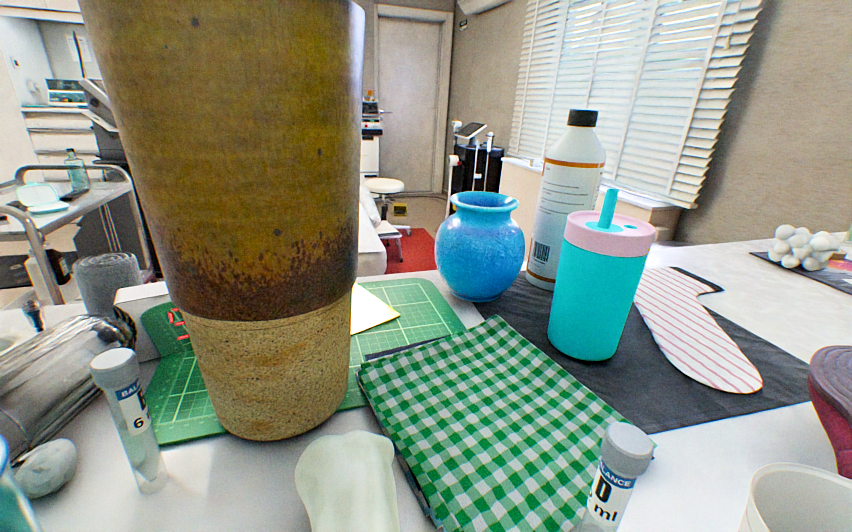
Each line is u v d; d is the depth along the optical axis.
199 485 0.248
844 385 0.275
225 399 0.259
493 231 0.439
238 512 0.233
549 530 0.227
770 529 0.197
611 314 0.355
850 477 0.234
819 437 0.308
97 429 0.284
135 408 0.218
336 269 0.242
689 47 1.798
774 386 0.361
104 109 2.143
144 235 2.192
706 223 1.869
